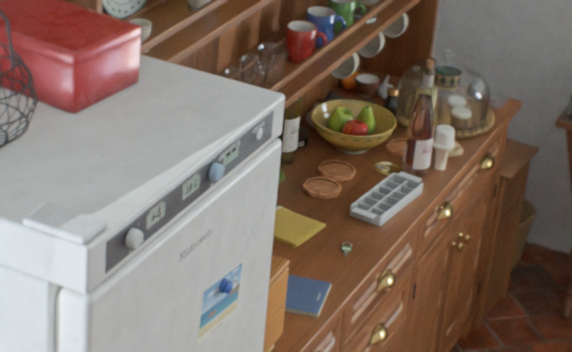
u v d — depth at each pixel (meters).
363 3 4.164
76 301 1.967
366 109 4.248
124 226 1.999
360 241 3.802
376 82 4.578
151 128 2.251
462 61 5.542
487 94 4.636
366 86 4.573
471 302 4.934
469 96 4.641
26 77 2.297
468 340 5.063
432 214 4.160
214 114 2.314
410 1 4.387
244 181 2.336
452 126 4.418
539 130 5.512
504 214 4.972
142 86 2.387
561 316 5.221
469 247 4.693
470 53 5.515
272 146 2.415
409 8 4.379
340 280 3.621
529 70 5.435
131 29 2.337
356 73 4.637
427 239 4.184
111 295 2.011
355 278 3.635
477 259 4.850
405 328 4.225
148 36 3.123
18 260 1.984
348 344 3.746
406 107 4.514
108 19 2.365
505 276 5.235
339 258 3.716
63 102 2.273
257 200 2.409
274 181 2.456
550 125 5.484
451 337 4.803
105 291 1.993
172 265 2.170
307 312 3.462
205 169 2.190
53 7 2.392
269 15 4.003
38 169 2.103
